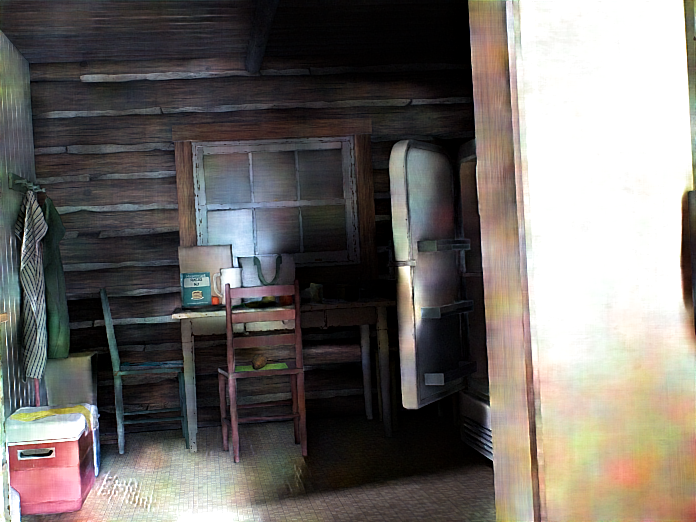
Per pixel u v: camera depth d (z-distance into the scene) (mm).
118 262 6381
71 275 6318
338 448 5488
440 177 5079
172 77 6413
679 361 751
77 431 4393
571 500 725
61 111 6326
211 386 6433
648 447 748
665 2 748
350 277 6502
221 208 6463
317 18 5532
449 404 6653
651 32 747
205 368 6426
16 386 5257
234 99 6449
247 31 5746
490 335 821
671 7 749
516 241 739
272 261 6192
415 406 4649
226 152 6501
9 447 4331
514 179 735
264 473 4947
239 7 5198
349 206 6572
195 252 6113
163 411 6089
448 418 6272
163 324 6402
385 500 4266
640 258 746
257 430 6224
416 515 3994
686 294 751
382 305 5691
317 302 5845
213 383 6439
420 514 4005
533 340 730
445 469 4808
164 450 5721
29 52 5975
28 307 5397
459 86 6632
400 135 6614
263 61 6466
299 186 6569
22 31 5449
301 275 6460
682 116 750
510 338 767
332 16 5506
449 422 6123
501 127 759
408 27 5877
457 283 5241
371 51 6506
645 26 746
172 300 6398
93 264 6354
